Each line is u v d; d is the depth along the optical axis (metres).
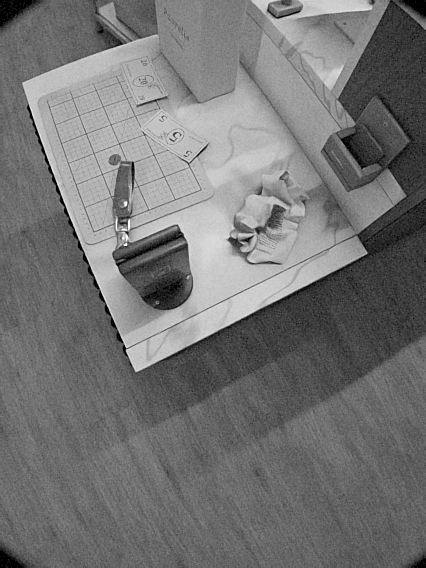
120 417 1.127
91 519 1.032
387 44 0.303
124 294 0.475
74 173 0.512
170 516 1.058
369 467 1.147
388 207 0.432
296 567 1.039
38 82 0.558
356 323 1.278
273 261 0.495
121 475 1.079
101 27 1.526
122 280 0.479
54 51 1.509
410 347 1.272
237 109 0.571
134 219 0.500
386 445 1.171
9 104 1.408
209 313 0.478
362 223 0.503
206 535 1.050
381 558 1.058
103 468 1.080
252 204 0.497
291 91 0.507
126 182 0.484
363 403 1.204
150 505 1.062
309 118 0.500
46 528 1.006
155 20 1.282
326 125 0.471
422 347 1.276
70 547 0.997
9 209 1.280
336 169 0.428
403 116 0.337
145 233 0.500
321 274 0.506
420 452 1.172
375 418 1.193
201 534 1.050
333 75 0.433
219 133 0.555
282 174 0.501
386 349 1.262
